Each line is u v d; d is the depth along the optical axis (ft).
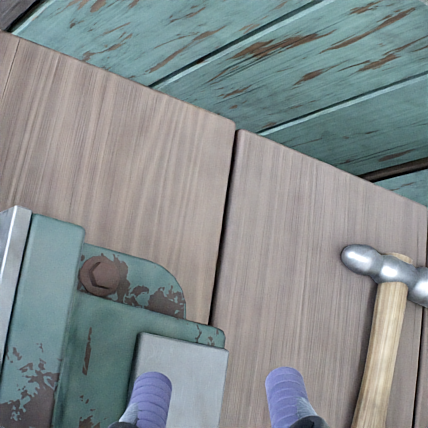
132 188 1.442
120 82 1.470
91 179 1.392
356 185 1.829
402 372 1.812
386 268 1.735
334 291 1.716
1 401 0.795
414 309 1.880
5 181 1.286
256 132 2.988
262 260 1.603
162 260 1.452
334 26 2.114
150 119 1.497
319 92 2.539
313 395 1.620
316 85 2.492
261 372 1.545
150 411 0.800
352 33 2.138
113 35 2.315
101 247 1.334
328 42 2.208
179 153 1.525
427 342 1.891
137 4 2.121
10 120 1.313
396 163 3.064
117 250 1.397
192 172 1.535
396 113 2.613
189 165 1.534
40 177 1.329
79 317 1.016
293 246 1.664
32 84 1.352
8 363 0.810
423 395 1.847
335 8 2.021
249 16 2.120
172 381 1.098
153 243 1.447
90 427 1.010
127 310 1.089
